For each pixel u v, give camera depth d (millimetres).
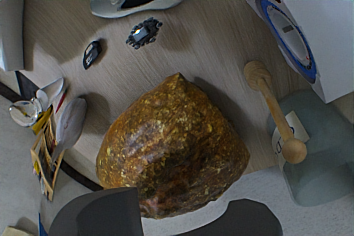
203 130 106
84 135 102
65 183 673
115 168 91
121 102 101
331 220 268
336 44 51
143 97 82
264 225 57
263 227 55
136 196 89
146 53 74
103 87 76
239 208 72
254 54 106
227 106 149
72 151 664
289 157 72
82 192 914
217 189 151
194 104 94
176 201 127
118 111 107
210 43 89
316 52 55
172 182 117
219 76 118
